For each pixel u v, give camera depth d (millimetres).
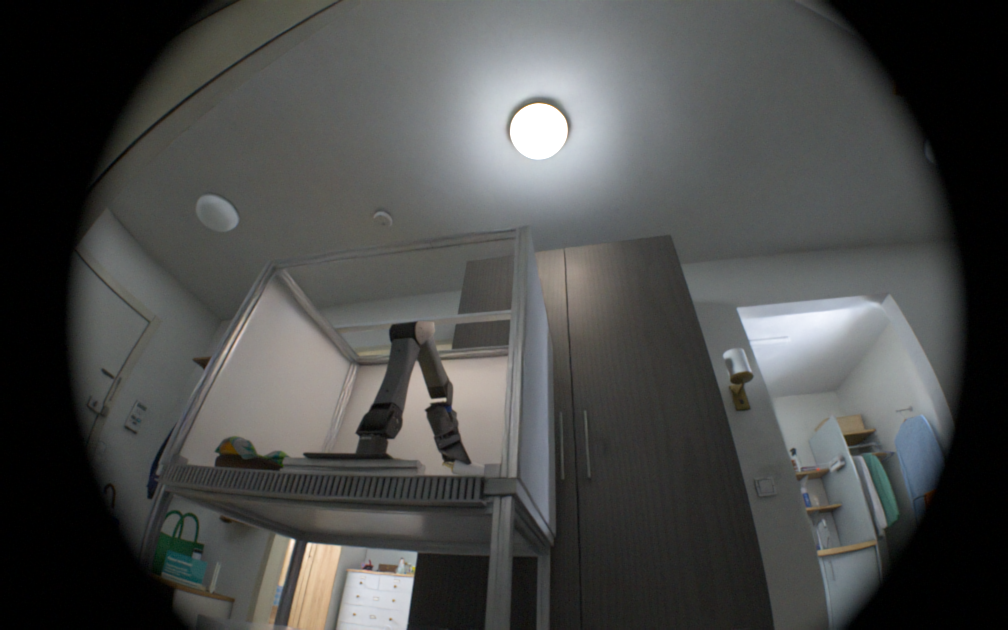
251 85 1692
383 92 1740
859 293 2092
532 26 1508
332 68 1648
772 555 1444
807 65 1515
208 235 2456
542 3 1437
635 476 1291
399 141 1937
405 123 1861
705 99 1698
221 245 2527
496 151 1967
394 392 912
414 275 2706
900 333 1973
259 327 1160
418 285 2785
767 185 2024
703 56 1551
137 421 2363
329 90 1729
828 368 3442
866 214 2101
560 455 1358
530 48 1578
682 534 1149
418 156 2002
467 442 1349
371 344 2654
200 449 913
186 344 2863
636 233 2341
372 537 1156
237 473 714
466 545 1102
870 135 1720
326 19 929
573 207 2216
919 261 2119
